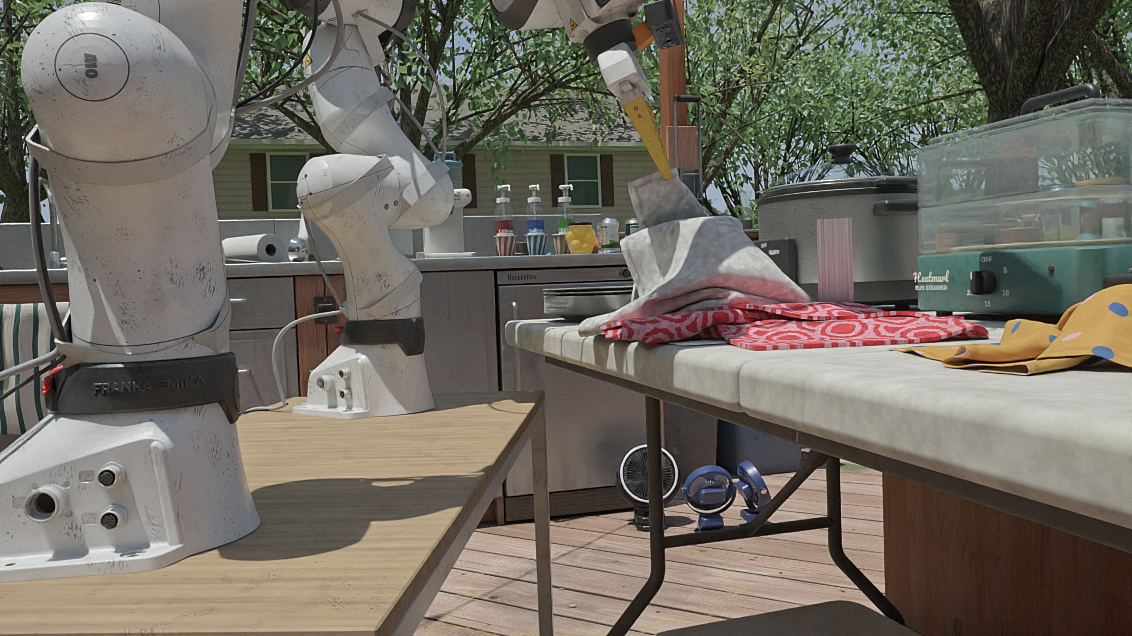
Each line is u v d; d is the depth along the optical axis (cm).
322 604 50.9
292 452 99.6
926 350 66.0
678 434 332.3
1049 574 137.3
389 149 130.8
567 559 248.9
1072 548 132.8
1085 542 130.4
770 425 74.2
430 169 132.4
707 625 127.0
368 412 124.6
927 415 45.9
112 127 55.0
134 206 59.5
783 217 138.1
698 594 217.6
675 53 371.4
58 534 59.7
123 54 54.2
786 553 247.3
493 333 282.6
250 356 262.4
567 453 290.3
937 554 162.8
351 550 61.3
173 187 60.4
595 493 294.3
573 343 111.9
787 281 93.8
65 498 59.2
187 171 60.9
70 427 60.8
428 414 125.4
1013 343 57.5
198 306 63.8
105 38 53.9
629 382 108.9
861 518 279.4
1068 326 57.4
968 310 106.5
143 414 61.4
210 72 68.3
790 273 135.6
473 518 77.9
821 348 75.0
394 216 128.2
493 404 133.3
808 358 66.6
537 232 333.8
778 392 61.1
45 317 240.9
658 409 142.5
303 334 266.6
